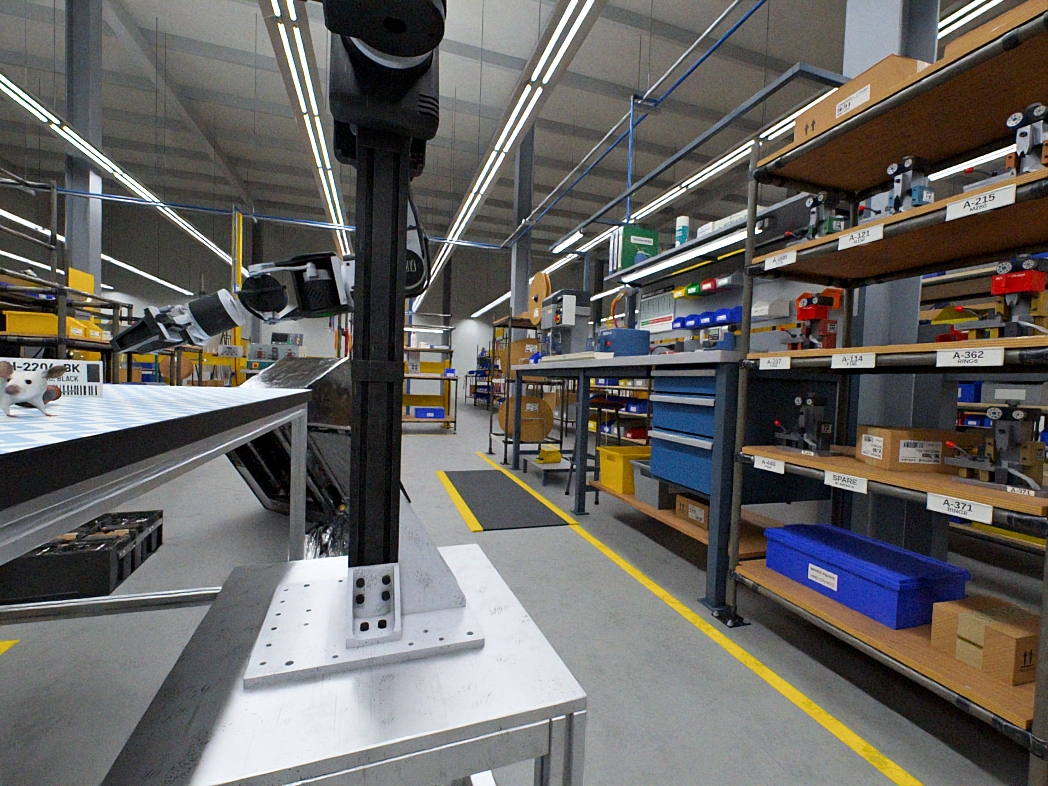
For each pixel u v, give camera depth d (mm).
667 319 2940
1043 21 841
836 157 1398
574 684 480
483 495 3064
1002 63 980
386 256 560
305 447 1245
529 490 3250
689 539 2360
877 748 1016
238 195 13757
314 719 419
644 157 10574
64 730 985
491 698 455
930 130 1238
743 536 1855
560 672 499
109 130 10226
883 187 1543
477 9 6509
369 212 560
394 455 574
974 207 928
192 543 2065
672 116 8925
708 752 988
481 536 2293
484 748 430
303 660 488
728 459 1618
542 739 451
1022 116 950
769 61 7230
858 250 1308
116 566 1617
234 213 5932
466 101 8668
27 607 1070
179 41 7245
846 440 1797
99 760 914
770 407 1701
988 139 1271
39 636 1321
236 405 608
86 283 3507
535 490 3296
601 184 12093
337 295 711
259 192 13468
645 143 9883
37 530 270
